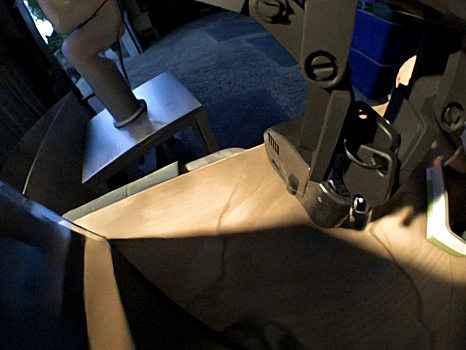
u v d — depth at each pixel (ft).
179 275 0.432
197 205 0.527
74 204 1.446
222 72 6.359
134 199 0.582
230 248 0.448
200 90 5.947
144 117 1.598
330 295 0.342
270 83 5.450
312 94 0.173
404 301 0.274
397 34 2.488
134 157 1.506
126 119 1.600
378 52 3.168
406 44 2.757
